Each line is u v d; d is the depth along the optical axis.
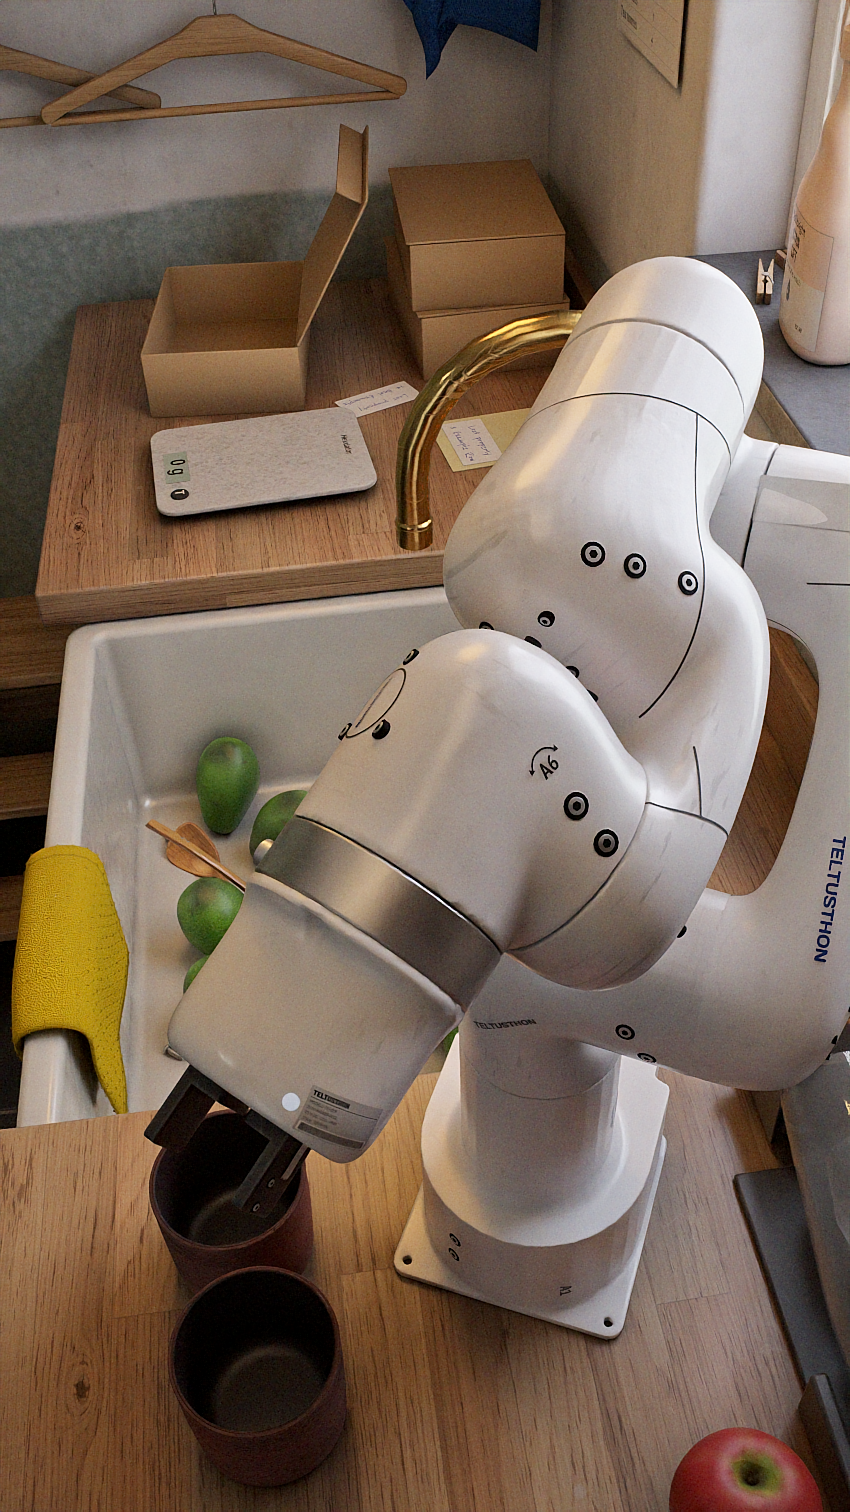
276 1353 0.690
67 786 1.094
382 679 1.327
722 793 0.425
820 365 1.003
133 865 1.291
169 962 1.227
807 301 0.977
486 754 0.381
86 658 1.221
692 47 1.095
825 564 0.551
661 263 0.517
